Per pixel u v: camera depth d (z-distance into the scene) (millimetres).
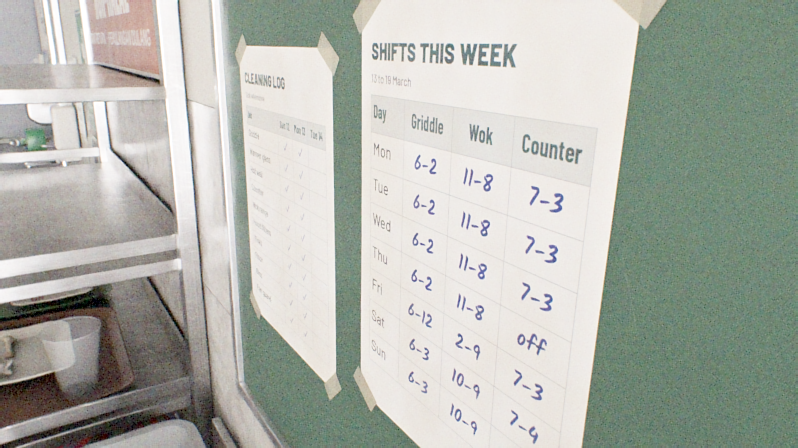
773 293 191
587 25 236
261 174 591
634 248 233
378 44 370
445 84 319
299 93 483
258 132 580
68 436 914
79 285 866
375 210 405
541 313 282
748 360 201
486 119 295
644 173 225
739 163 194
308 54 458
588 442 269
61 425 894
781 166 184
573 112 248
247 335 721
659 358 231
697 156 206
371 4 370
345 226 449
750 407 203
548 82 257
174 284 1162
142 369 1091
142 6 914
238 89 615
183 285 925
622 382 248
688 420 224
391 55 360
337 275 474
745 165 193
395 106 364
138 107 1215
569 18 243
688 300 217
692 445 224
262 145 576
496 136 290
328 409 532
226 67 638
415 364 389
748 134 191
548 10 252
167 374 1076
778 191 185
